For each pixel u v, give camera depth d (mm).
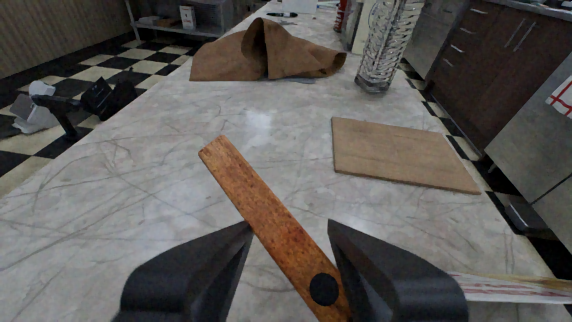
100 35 2349
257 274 175
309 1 1048
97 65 2162
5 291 150
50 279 158
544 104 1131
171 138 287
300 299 165
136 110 327
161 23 2504
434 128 373
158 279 66
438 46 2252
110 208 205
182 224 200
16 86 1711
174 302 63
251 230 132
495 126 1497
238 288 167
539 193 1092
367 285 102
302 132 326
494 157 1374
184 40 2983
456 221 233
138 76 2068
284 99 396
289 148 296
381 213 231
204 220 206
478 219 238
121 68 2162
